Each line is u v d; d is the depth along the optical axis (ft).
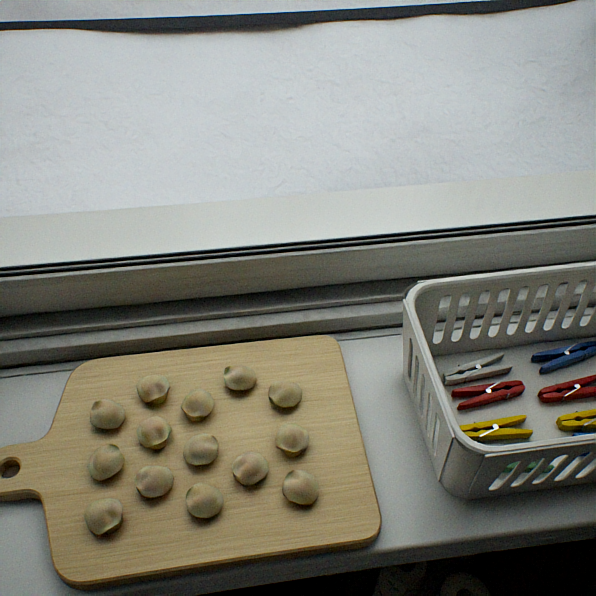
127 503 1.971
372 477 2.102
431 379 1.912
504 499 2.073
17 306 2.291
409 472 2.117
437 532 2.000
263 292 2.473
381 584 3.464
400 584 3.283
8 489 1.989
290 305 2.404
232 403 2.193
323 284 2.447
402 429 2.212
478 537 1.999
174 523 1.937
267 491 2.006
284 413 2.175
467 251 2.434
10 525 1.977
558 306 2.558
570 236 2.460
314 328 2.431
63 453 2.065
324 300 2.425
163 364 2.281
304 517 1.960
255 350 2.330
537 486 2.061
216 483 2.017
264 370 2.278
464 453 1.792
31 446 2.077
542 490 2.096
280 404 2.154
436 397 1.890
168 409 2.172
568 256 2.542
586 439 1.803
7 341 2.299
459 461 1.853
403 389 2.311
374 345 2.426
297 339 2.366
